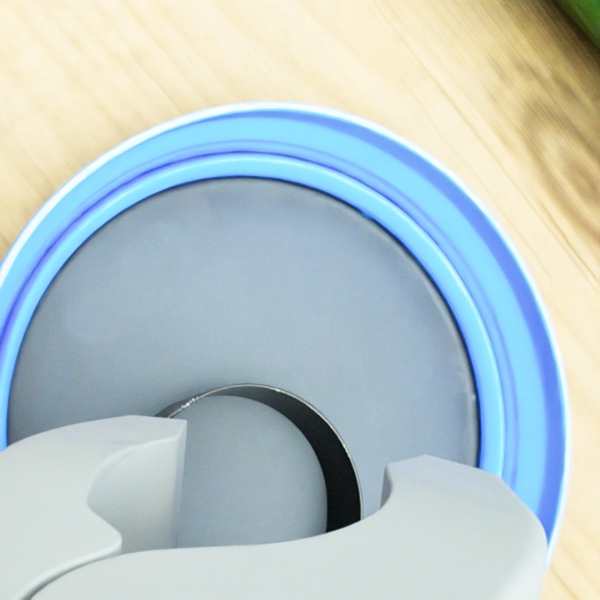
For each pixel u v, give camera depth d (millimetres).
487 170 371
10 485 150
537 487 336
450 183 326
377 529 148
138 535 182
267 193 333
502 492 182
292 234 334
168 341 312
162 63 328
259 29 343
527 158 378
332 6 355
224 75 336
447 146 365
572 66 392
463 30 374
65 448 168
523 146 378
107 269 309
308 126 320
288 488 320
